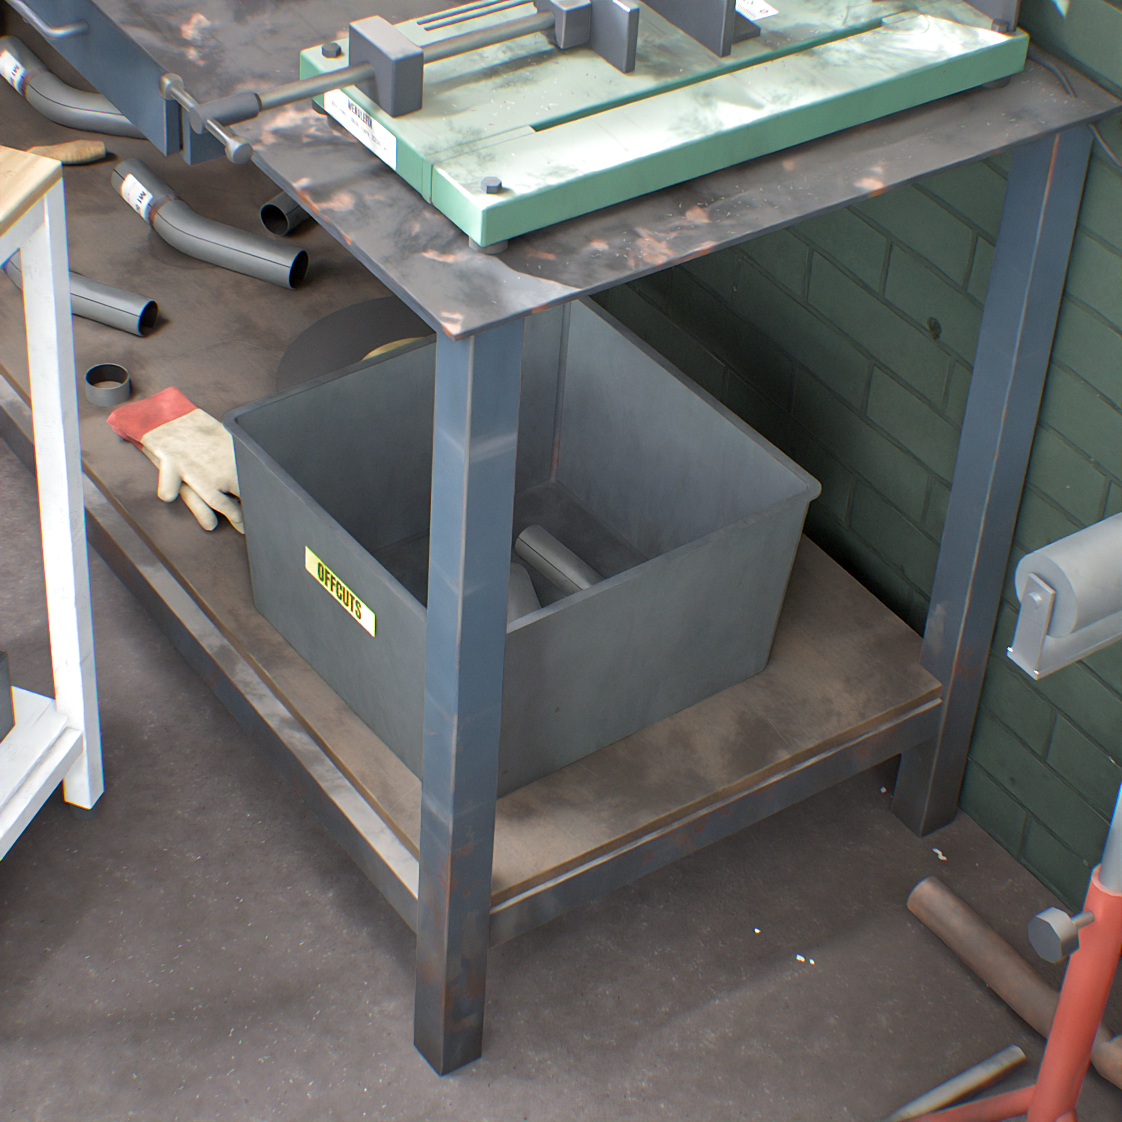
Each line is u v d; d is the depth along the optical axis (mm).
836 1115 2598
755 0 2356
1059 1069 2211
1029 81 2376
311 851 2833
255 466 2643
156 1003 2658
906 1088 2629
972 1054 2668
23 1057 2593
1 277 3241
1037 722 2772
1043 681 2741
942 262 2661
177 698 3003
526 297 2066
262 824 2860
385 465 2818
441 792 2383
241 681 2738
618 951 2749
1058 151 2370
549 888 2545
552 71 2238
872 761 2761
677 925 2782
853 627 2831
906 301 2730
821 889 2833
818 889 2833
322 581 2609
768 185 2213
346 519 2821
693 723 2703
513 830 2572
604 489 2914
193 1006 2658
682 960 2745
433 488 2203
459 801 2378
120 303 3147
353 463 2788
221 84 2289
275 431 2699
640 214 2167
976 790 2902
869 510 2902
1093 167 2434
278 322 3200
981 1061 2661
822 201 2199
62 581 2642
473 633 2262
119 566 2910
